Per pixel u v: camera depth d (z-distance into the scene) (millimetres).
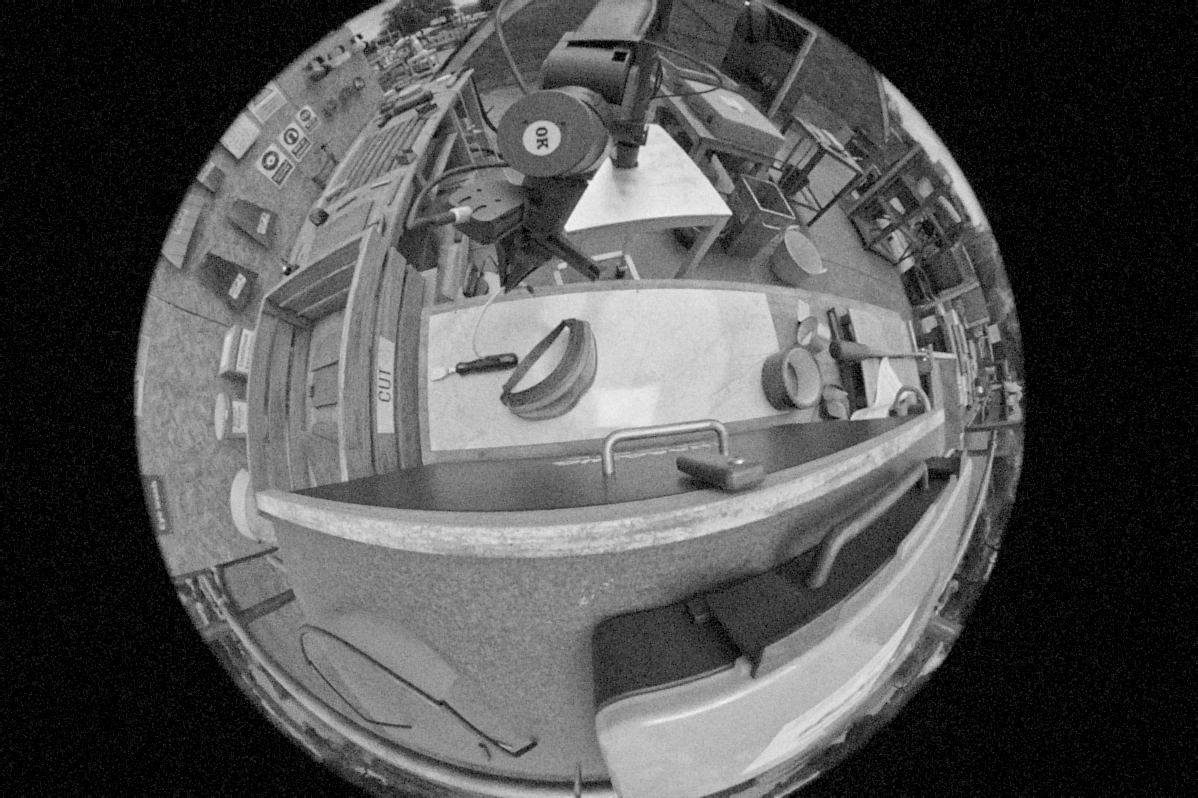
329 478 413
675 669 58
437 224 126
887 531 71
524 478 213
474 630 100
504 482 199
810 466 109
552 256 232
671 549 105
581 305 426
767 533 105
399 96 630
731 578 103
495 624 101
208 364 228
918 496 73
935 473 75
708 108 672
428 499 145
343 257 315
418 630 99
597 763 81
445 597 102
